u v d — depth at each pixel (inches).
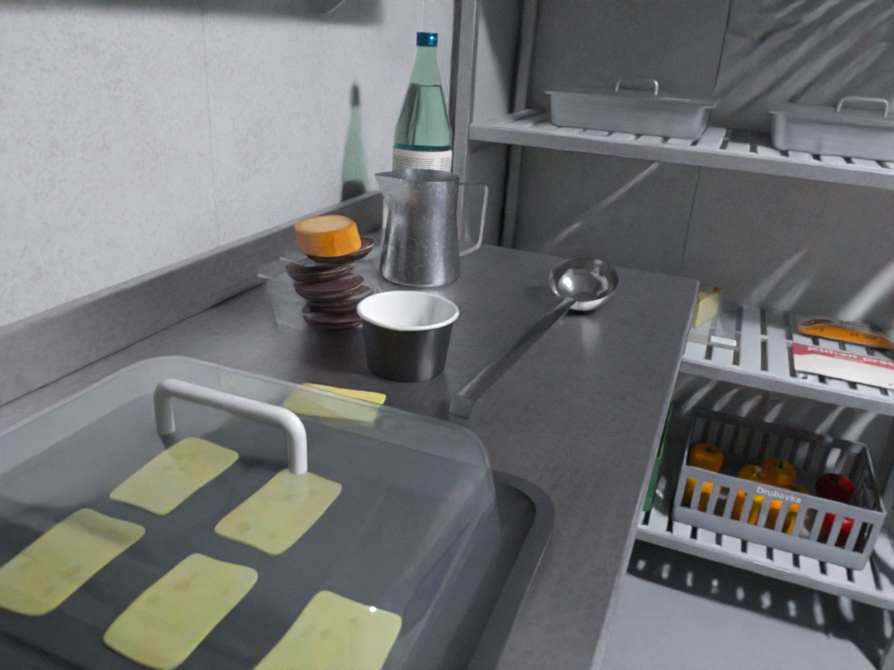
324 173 40.46
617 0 63.05
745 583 66.76
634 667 57.05
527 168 71.61
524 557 16.36
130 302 26.95
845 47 57.68
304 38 36.05
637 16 62.88
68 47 23.73
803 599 65.13
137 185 27.82
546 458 21.71
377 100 44.48
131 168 27.36
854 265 63.14
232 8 30.72
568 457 21.83
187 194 30.52
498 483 19.07
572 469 21.23
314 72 37.49
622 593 64.77
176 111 28.94
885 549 60.26
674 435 75.59
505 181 72.98
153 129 27.99
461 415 22.42
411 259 34.87
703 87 62.85
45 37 22.87
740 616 62.80
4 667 12.75
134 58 26.40
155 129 28.09
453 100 55.90
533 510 18.12
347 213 41.15
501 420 23.71
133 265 28.47
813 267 64.52
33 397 23.37
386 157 47.21
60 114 23.98
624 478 20.94
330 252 26.75
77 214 25.47
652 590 65.31
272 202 36.39
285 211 37.63
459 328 30.87
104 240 26.85
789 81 60.10
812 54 58.76
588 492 20.19
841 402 51.23
